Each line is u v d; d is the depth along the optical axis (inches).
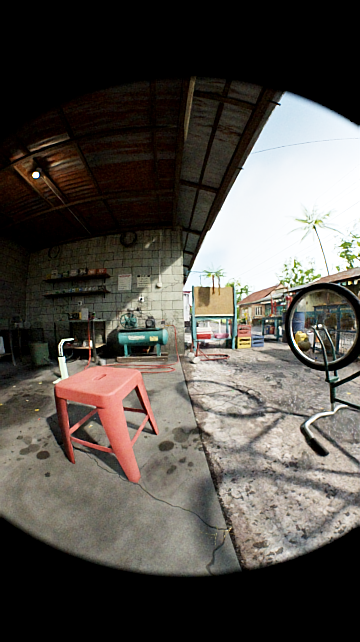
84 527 5.79
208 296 112.53
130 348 95.16
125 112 16.31
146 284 100.13
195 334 114.15
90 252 94.21
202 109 17.25
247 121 19.16
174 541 5.91
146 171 47.77
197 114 19.53
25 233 65.95
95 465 16.87
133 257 98.16
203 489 13.92
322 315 80.49
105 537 5.21
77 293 90.38
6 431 17.56
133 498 11.87
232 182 49.16
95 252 94.67
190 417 33.64
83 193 52.71
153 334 86.88
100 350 99.21
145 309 101.19
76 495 10.27
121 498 11.57
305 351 93.43
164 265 100.83
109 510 9.26
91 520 7.09
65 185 43.39
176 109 17.55
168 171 49.69
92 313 92.65
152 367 75.51
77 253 93.01
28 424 22.43
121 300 99.15
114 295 98.35
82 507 8.65
